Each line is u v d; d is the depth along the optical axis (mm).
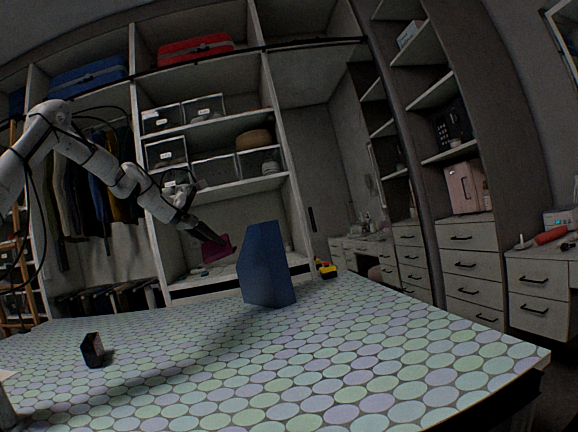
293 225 2042
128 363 742
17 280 1751
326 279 1490
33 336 1047
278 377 577
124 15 1768
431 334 589
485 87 1240
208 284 1661
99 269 2152
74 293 1778
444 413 316
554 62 1002
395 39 1838
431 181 1756
